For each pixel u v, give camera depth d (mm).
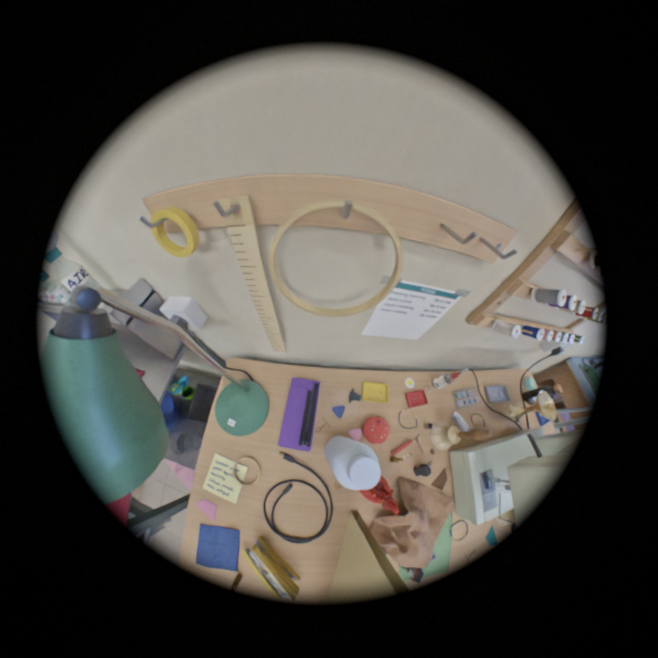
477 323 242
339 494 260
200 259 203
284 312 300
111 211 121
